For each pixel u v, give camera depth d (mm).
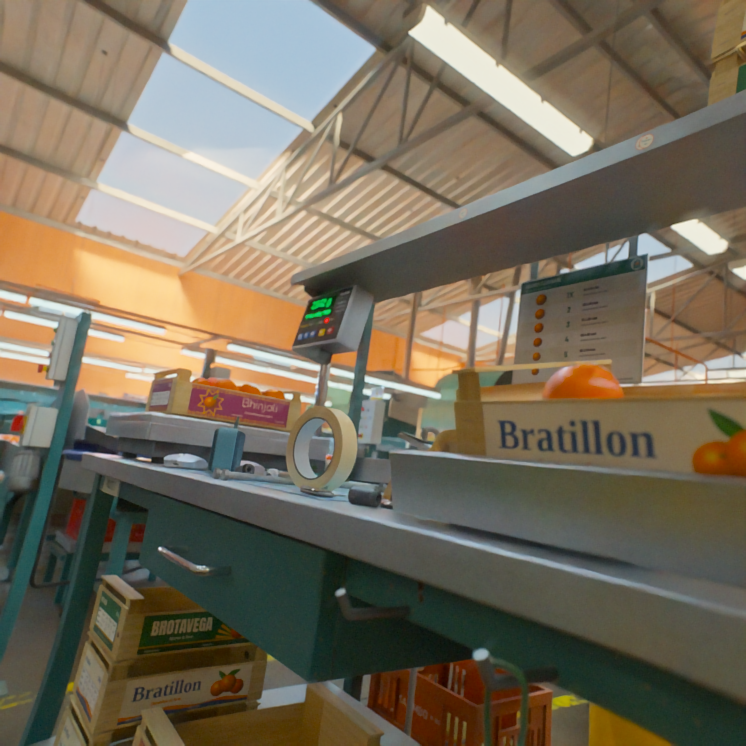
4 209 10390
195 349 7779
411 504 501
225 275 12803
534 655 369
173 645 1080
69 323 2175
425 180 9677
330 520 513
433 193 9898
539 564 339
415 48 7264
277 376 13755
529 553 365
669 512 326
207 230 10873
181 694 1088
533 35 7116
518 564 350
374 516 492
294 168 9422
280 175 9193
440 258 1360
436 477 474
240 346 6949
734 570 302
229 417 1283
